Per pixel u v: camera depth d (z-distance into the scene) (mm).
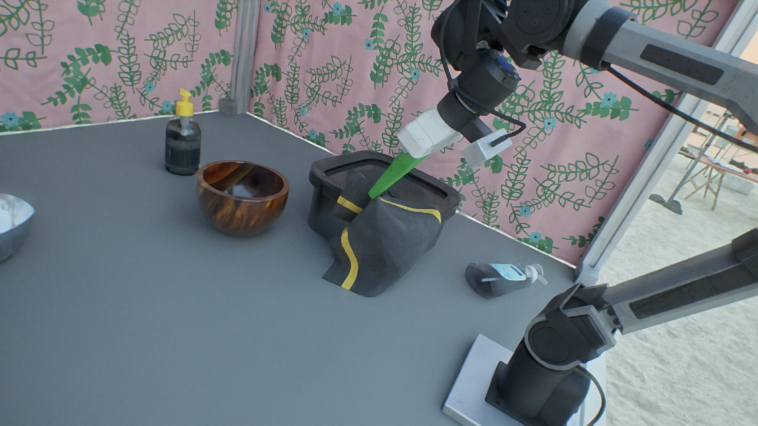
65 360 422
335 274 667
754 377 2184
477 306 700
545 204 924
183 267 588
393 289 677
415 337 592
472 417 479
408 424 465
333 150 1143
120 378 421
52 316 462
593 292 469
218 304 545
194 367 455
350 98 1067
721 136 371
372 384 500
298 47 1097
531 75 858
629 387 1839
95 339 452
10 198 533
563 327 424
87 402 392
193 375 446
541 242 955
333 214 681
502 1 444
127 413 393
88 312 479
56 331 447
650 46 346
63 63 807
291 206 824
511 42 408
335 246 672
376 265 656
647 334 2266
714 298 353
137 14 883
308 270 660
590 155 852
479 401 502
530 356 473
